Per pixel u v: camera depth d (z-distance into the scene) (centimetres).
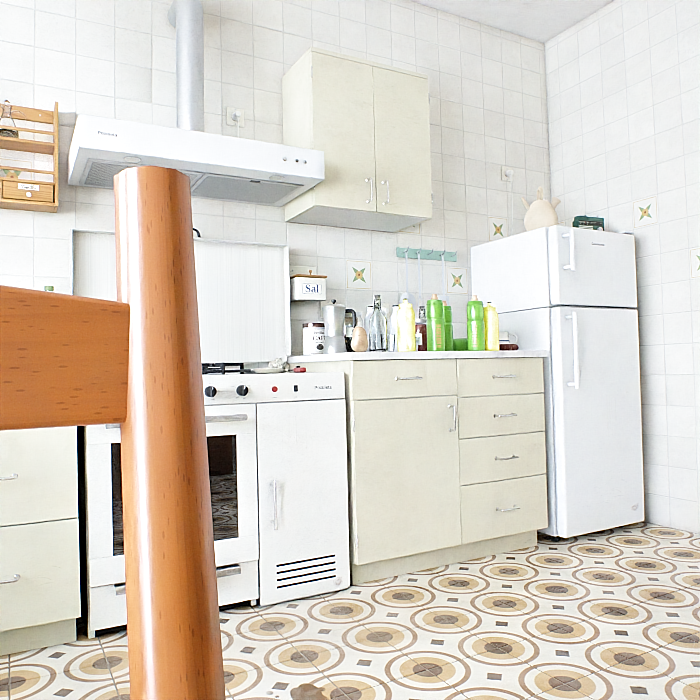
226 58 278.1
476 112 346.5
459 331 334.9
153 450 19.2
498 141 353.4
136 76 259.0
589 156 346.6
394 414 242.0
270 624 202.1
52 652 182.9
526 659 172.4
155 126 216.6
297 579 221.5
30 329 18.3
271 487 218.2
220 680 19.4
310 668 170.6
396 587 233.4
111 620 192.4
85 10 250.1
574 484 281.4
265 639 190.1
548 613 204.3
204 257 264.8
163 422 19.3
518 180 359.6
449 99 337.7
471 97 345.2
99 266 244.5
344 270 302.8
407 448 244.3
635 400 303.5
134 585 19.0
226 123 277.1
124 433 19.7
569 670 165.1
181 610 18.7
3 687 162.0
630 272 305.3
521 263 300.9
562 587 228.1
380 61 317.3
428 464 248.8
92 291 243.0
